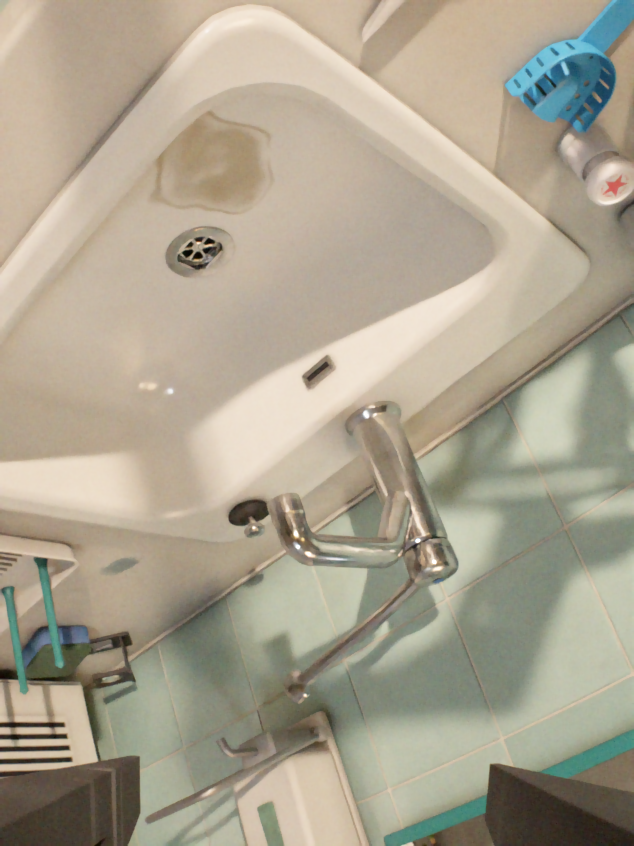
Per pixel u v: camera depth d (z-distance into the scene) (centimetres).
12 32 39.4
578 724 72.6
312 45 44.4
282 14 42.8
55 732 106.0
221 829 98.9
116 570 92.4
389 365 73.5
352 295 75.8
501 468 83.8
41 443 76.2
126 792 12.4
